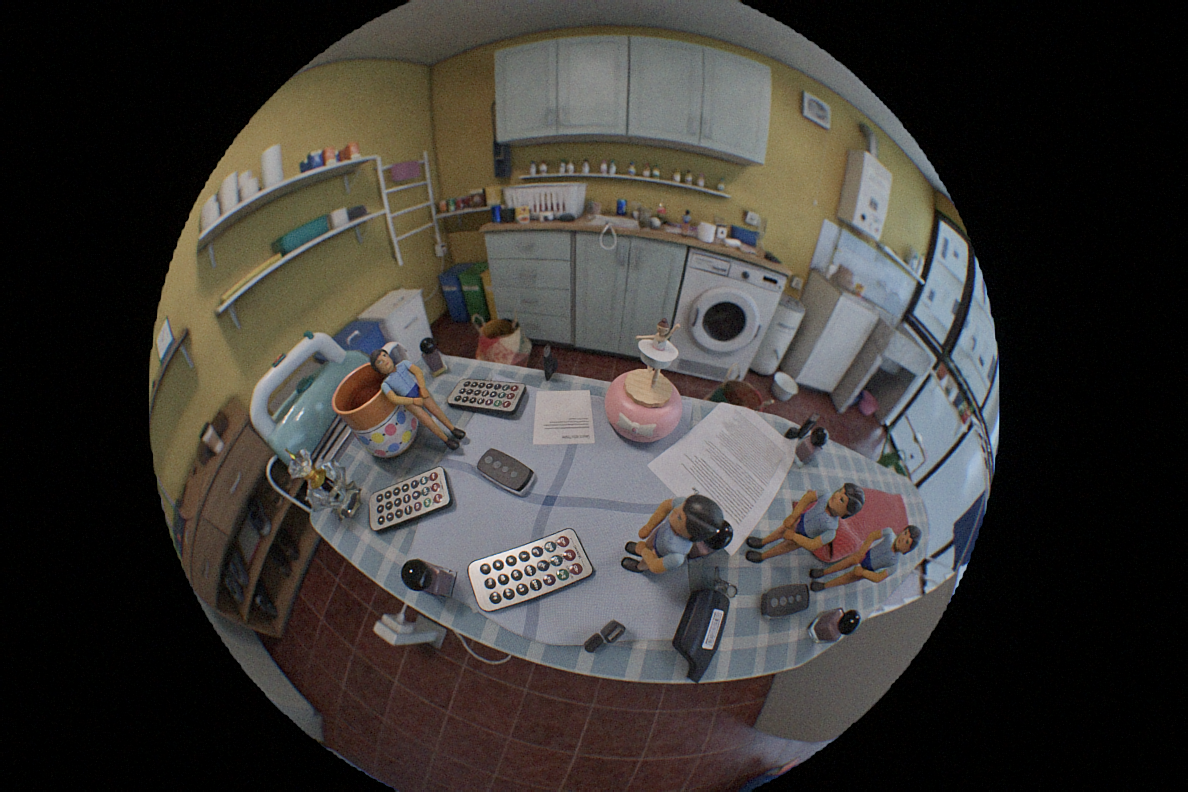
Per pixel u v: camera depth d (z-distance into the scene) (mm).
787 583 183
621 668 152
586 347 1792
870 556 112
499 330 1708
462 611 185
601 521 256
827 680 228
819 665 319
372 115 682
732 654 145
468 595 196
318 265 912
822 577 175
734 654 144
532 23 451
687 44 414
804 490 259
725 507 258
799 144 756
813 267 1323
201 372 322
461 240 1972
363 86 443
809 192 969
